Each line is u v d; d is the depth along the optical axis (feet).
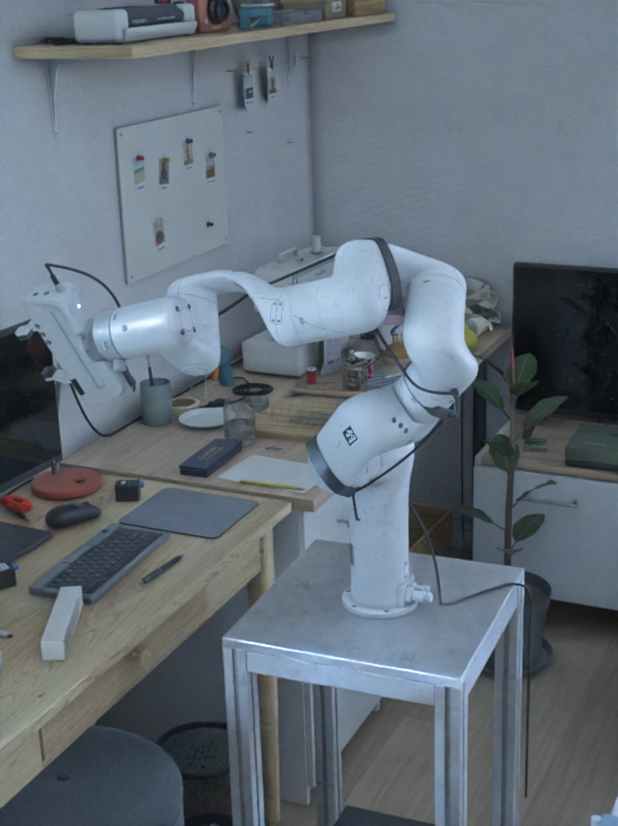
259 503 8.660
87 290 9.682
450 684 6.365
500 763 7.771
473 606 7.043
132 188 10.027
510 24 11.768
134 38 8.602
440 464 13.404
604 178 11.835
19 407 8.172
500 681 7.599
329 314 5.936
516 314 12.062
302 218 12.924
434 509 13.006
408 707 10.757
